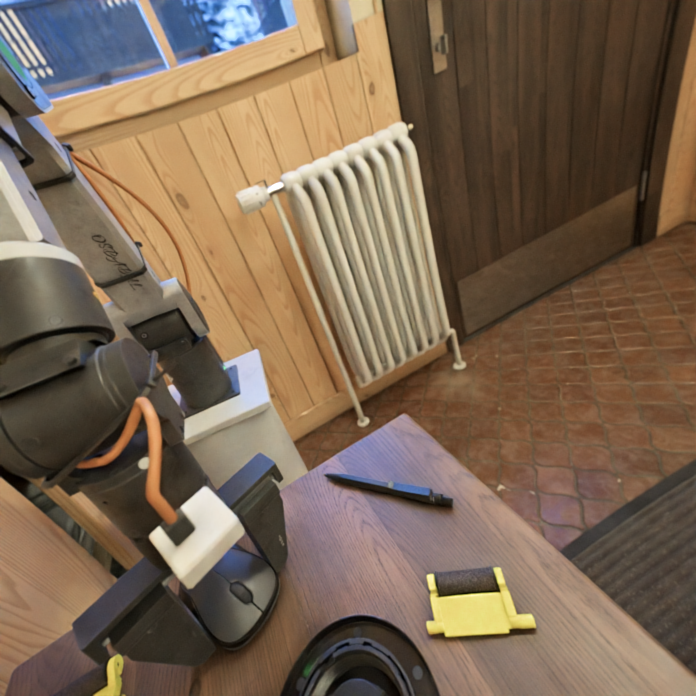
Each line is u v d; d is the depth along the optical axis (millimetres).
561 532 972
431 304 1300
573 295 1697
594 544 929
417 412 1408
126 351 251
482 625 303
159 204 1046
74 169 411
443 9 1175
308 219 1038
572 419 1205
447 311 1546
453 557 347
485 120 1341
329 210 1049
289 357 1350
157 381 244
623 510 975
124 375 238
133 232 1046
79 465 262
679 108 1634
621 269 1746
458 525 367
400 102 1193
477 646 300
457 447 1237
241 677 332
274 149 1107
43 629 515
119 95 1038
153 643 311
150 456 211
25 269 250
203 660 342
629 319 1483
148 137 994
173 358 548
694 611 816
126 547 712
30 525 570
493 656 294
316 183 1029
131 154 993
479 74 1280
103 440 247
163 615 303
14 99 319
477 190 1423
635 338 1400
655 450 1074
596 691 271
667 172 1738
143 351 281
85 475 265
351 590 352
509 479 1106
